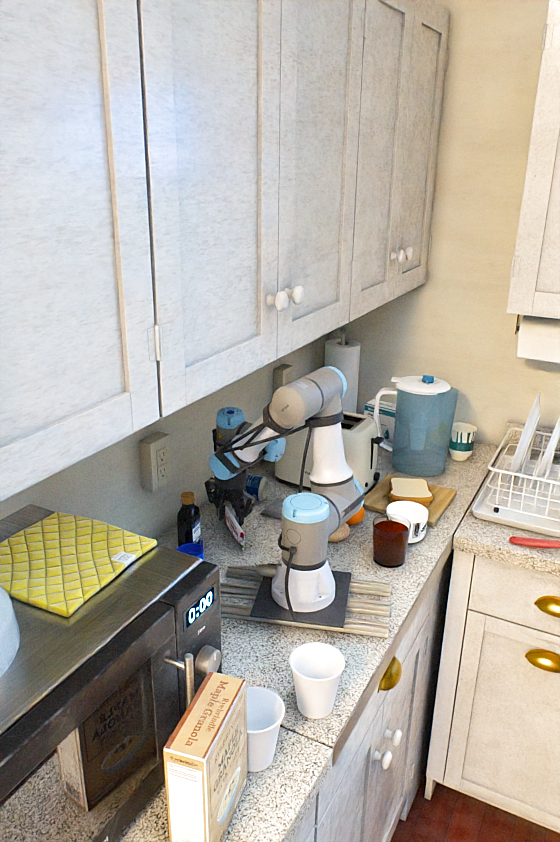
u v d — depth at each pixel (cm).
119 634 85.9
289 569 126.8
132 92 82.7
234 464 136.6
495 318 204.7
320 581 132.9
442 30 180.8
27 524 110.3
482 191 195.0
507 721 178.5
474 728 184.1
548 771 177.5
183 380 103.5
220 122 101.1
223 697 89.2
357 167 147.6
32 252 74.7
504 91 184.3
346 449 175.3
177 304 98.6
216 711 87.0
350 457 175.7
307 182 129.5
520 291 168.3
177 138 92.9
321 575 132.5
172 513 166.7
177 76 90.6
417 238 197.4
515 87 182.8
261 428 129.2
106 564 98.1
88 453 87.6
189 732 83.8
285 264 126.0
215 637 103.6
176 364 101.1
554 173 157.3
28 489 123.1
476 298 205.4
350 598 137.6
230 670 121.0
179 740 82.6
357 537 163.6
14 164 70.5
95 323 85.5
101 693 80.2
